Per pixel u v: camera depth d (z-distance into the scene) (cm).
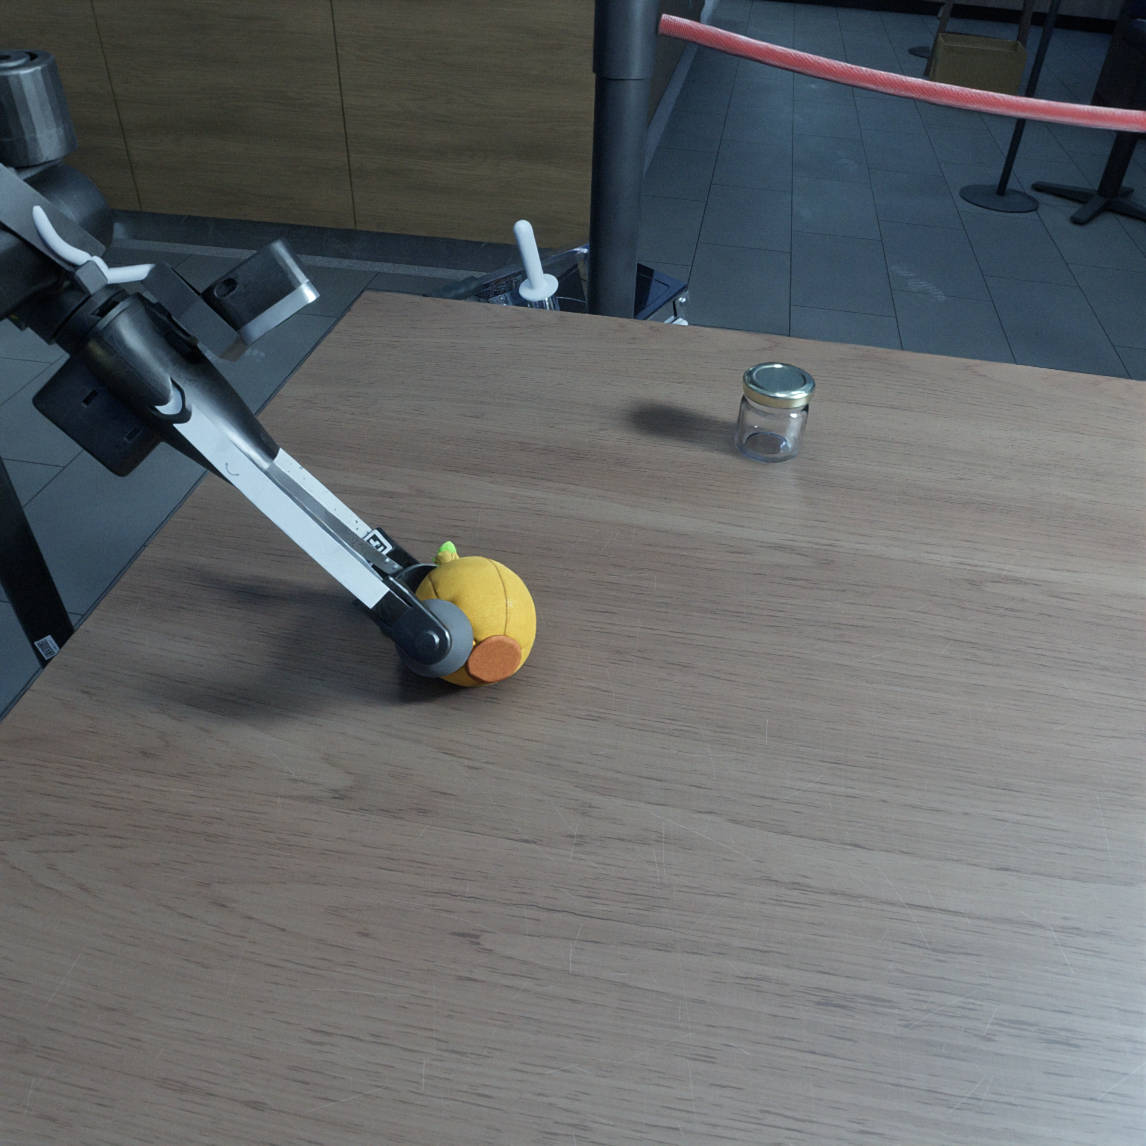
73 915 41.4
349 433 72.4
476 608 48.5
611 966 40.7
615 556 62.1
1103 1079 37.3
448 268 283.5
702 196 341.1
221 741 49.3
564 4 228.5
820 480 69.6
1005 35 622.5
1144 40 411.9
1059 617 58.9
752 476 69.7
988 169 382.5
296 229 284.0
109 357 41.4
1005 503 68.2
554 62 237.5
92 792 46.5
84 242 39.2
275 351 240.6
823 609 58.8
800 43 564.5
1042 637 57.4
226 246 291.7
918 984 40.4
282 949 40.7
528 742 50.0
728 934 42.0
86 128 270.3
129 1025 37.8
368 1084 36.5
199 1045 37.4
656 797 47.6
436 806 46.7
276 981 39.6
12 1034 37.3
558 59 236.9
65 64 259.0
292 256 43.0
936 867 44.9
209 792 46.8
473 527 63.9
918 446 73.7
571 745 49.9
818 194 348.0
